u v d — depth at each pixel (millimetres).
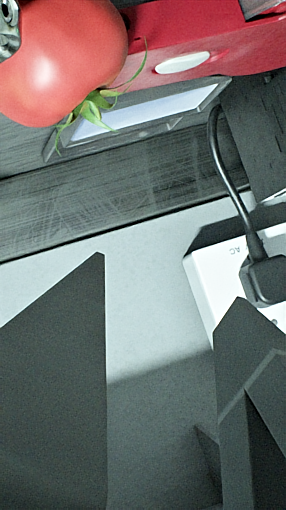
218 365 179
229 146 810
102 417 120
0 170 736
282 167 663
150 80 496
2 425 109
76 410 119
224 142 809
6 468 102
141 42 444
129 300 768
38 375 123
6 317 743
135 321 766
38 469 104
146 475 748
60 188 770
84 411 119
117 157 786
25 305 748
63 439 112
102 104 404
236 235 798
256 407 162
